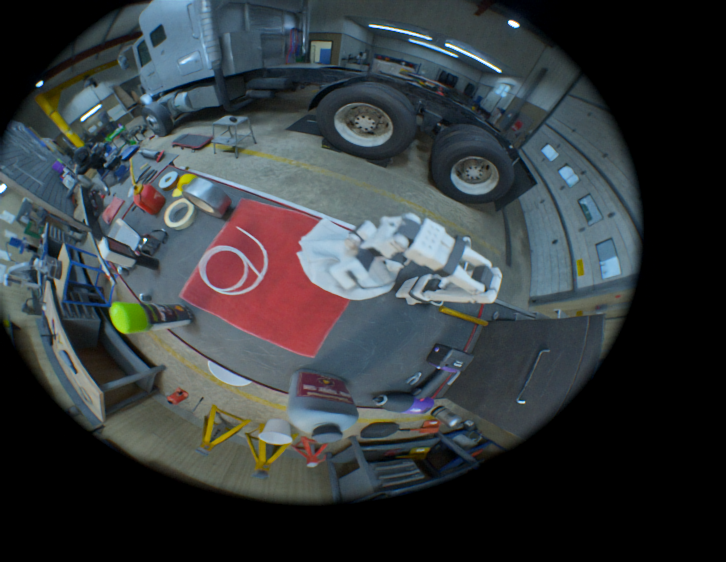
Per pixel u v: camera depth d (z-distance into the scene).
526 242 1.526
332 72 1.346
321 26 1.799
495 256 1.411
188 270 0.372
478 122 1.068
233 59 0.953
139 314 0.160
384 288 0.372
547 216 1.123
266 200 0.469
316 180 1.731
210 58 0.799
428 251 0.163
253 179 1.720
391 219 0.229
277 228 0.433
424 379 0.241
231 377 0.679
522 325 0.163
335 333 0.326
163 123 1.885
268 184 1.692
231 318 0.328
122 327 0.117
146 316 0.174
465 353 0.213
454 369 0.202
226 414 0.543
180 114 2.949
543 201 1.236
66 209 0.198
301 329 0.328
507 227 1.640
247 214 0.447
